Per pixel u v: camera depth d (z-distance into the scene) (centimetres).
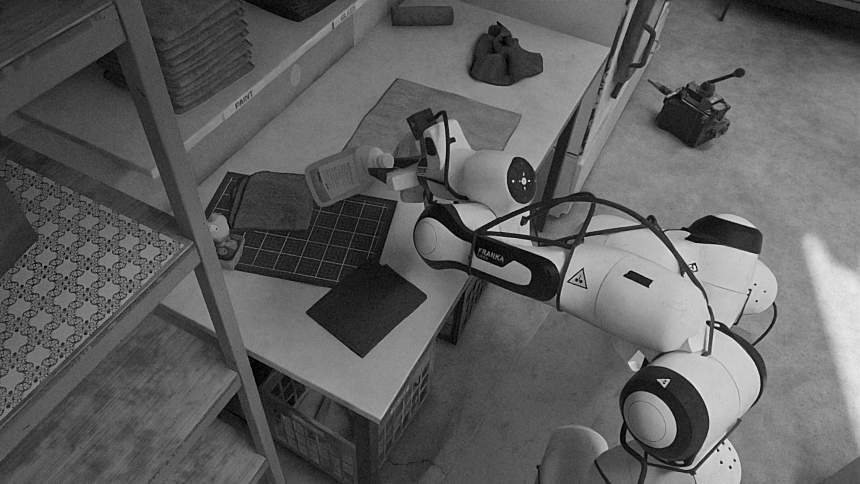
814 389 234.7
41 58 60.9
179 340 126.6
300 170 169.3
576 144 254.8
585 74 203.0
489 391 228.1
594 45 213.9
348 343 135.1
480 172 98.5
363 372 131.7
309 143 176.3
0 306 85.0
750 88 353.5
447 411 222.4
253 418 136.9
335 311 139.6
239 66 118.2
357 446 147.5
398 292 143.7
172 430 114.8
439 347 238.8
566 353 159.0
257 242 152.4
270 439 149.5
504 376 232.2
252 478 150.2
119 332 86.6
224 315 108.6
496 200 98.4
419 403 219.5
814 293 263.3
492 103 191.4
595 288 83.2
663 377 74.4
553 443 105.7
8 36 60.6
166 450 112.4
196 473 150.1
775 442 220.8
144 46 70.8
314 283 145.4
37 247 91.6
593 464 93.2
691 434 72.2
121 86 115.6
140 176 144.6
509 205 97.8
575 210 287.7
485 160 98.8
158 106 76.1
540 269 85.5
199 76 110.8
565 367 156.4
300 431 214.2
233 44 115.1
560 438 105.4
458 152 104.6
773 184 304.4
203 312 139.4
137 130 108.7
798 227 287.0
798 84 357.8
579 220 283.8
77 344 81.8
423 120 108.4
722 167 310.6
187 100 110.8
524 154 177.3
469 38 213.4
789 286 265.1
